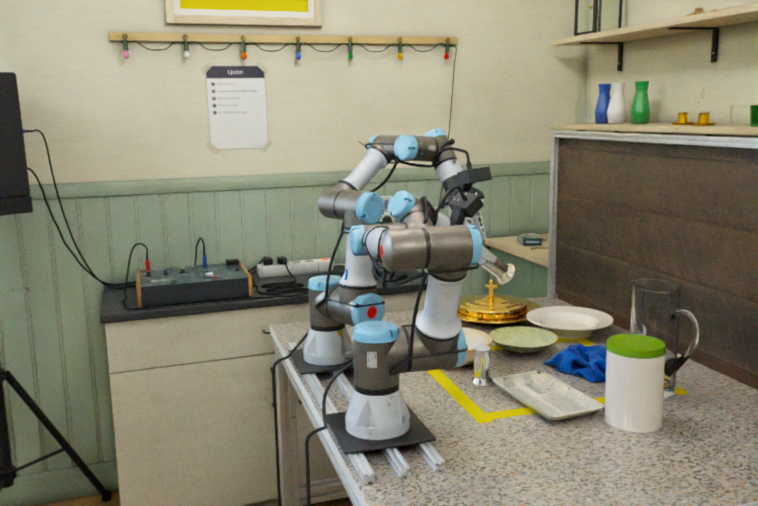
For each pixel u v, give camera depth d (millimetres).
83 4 2515
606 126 2683
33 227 2583
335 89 2833
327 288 1773
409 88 2925
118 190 2641
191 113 2683
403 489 1278
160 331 2343
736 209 1710
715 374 1792
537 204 3193
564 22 3087
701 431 1485
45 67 2512
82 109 2569
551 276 2511
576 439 1457
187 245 2757
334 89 2831
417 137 1791
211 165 2736
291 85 2778
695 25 2358
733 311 1743
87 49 2542
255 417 2492
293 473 2321
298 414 2539
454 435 1483
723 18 2183
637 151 2041
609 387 1511
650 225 2010
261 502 2627
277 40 2718
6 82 2205
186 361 2385
